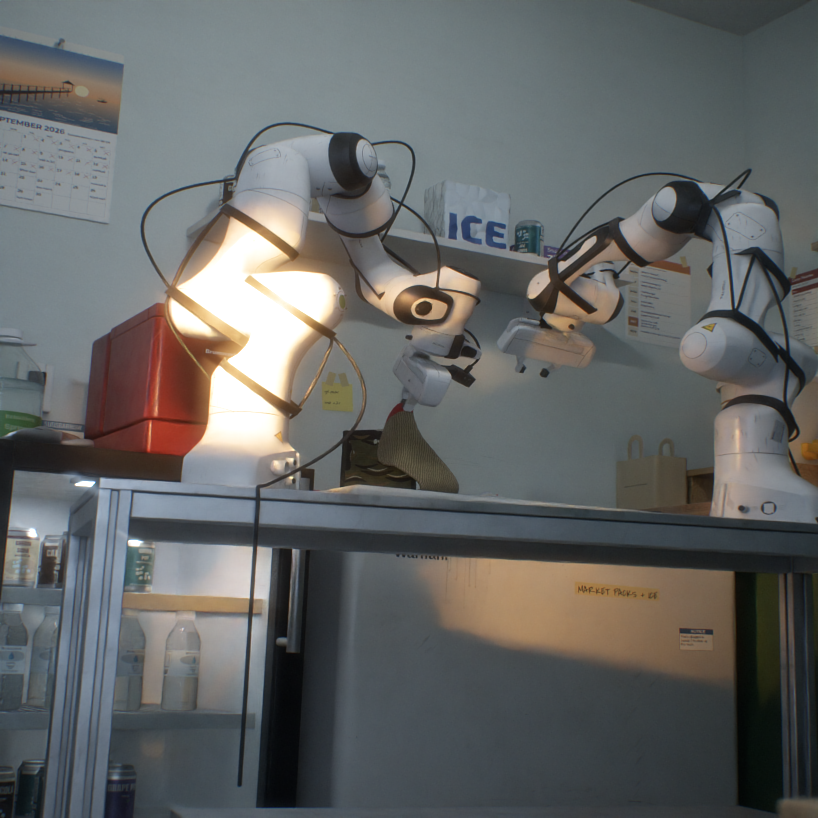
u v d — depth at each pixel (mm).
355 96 3210
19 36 2823
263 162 1957
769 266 2130
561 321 2692
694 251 3652
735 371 2082
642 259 2439
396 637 2333
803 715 2237
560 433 3324
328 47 3197
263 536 2024
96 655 1572
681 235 2376
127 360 2462
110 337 2574
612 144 3577
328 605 2357
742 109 3840
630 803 2507
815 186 3557
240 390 1842
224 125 3025
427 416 3147
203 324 1902
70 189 2814
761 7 3717
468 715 2374
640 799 2520
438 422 3159
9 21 2823
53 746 1874
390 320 3145
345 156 2014
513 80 3453
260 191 1934
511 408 3267
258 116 3072
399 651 2331
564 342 2738
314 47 3178
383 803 2265
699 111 3756
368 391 3082
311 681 2369
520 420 3273
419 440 2488
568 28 3576
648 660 2586
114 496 1622
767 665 2748
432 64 3337
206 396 2381
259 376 1847
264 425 1833
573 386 3370
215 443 1783
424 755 2318
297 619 2213
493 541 2132
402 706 2315
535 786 2414
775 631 2743
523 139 3434
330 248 2981
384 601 2334
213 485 1653
